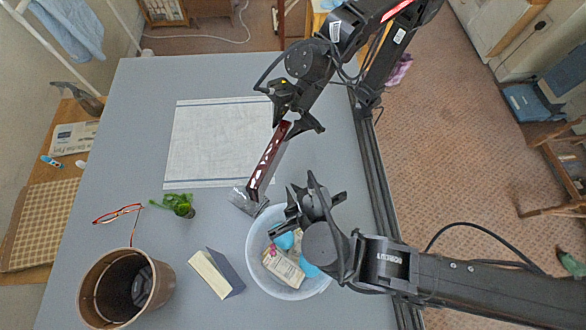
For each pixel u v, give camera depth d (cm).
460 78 202.1
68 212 98.2
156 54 213.7
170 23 224.2
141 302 62.8
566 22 154.7
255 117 87.9
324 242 32.5
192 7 207.8
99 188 76.4
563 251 144.1
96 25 132.2
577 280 26.8
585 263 141.3
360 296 63.7
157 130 85.6
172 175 78.2
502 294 27.7
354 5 42.3
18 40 116.6
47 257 91.1
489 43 195.6
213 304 62.9
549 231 149.0
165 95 92.3
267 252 57.5
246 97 91.9
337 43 43.0
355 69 98.2
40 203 99.9
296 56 41.4
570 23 155.5
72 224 71.6
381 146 174.4
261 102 90.9
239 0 246.6
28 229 95.3
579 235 148.0
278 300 63.3
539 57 180.1
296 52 41.3
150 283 64.3
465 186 161.4
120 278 60.4
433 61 210.4
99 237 70.0
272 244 60.3
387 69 65.2
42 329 60.6
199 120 87.3
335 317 61.7
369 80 70.6
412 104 190.5
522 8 168.3
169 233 70.5
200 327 60.8
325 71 44.3
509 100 187.0
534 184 162.1
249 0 246.7
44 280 92.6
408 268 35.6
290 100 46.5
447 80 201.2
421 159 170.0
